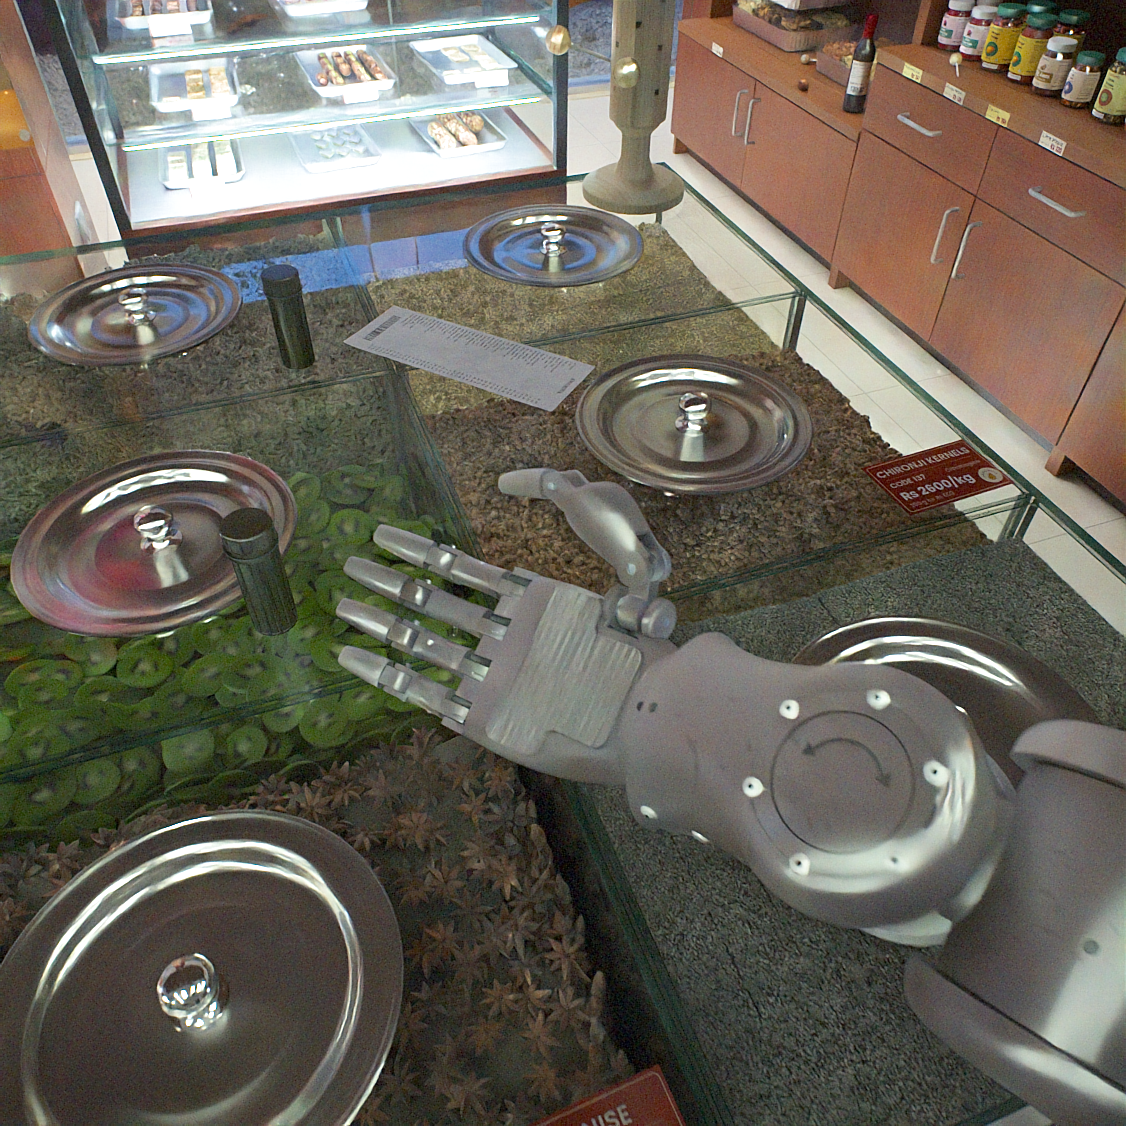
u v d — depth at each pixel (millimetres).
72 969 435
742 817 278
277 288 734
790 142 2742
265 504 663
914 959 267
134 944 444
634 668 354
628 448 724
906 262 2389
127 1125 389
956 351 2294
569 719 361
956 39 2248
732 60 2925
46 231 2128
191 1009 400
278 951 441
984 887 262
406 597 436
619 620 373
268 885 466
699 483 678
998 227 2074
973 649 565
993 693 553
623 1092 390
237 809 484
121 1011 421
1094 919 233
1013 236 2040
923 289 2353
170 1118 391
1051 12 2094
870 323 2607
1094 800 245
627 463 695
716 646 330
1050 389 2045
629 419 752
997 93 2054
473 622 419
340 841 471
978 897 262
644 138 994
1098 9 2177
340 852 468
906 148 2289
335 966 437
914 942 314
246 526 523
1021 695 549
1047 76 2012
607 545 369
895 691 268
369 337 825
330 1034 415
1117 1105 212
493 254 960
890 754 262
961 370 2391
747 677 302
